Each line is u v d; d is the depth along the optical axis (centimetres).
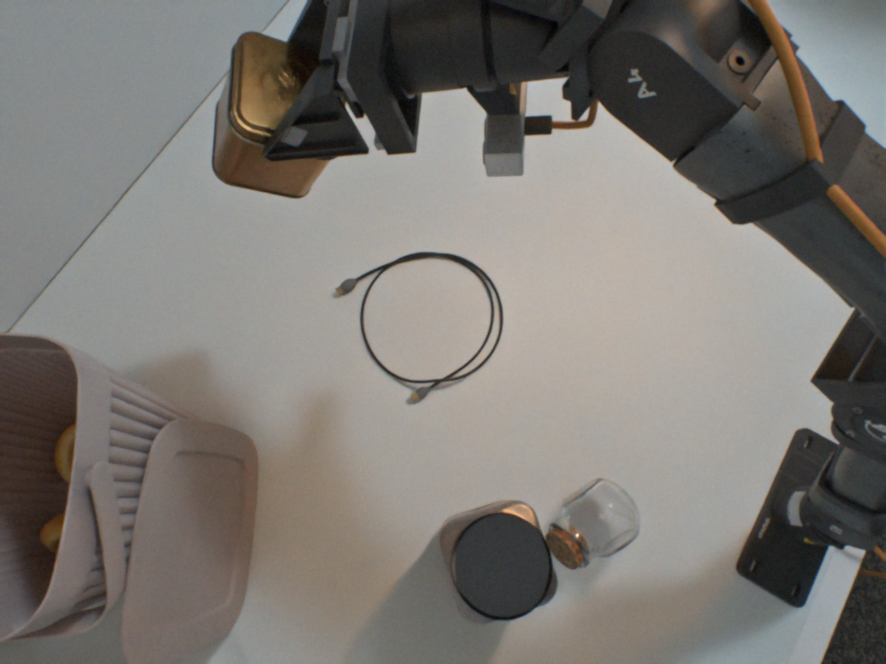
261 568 65.6
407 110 37.8
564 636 63.4
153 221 77.3
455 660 62.9
